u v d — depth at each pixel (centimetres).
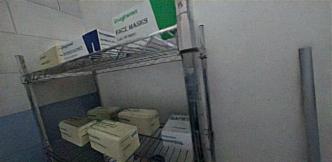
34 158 53.6
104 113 63.5
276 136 40.5
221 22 41.9
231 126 46.9
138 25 23.6
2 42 47.9
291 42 34.6
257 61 39.2
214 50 44.7
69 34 71.2
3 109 46.8
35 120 51.4
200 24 45.3
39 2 59.6
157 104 62.4
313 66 33.4
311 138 31.9
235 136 46.8
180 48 14.1
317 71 33.2
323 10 30.7
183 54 14.6
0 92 46.5
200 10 44.4
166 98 59.0
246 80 41.6
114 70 71.1
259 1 36.2
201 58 43.7
